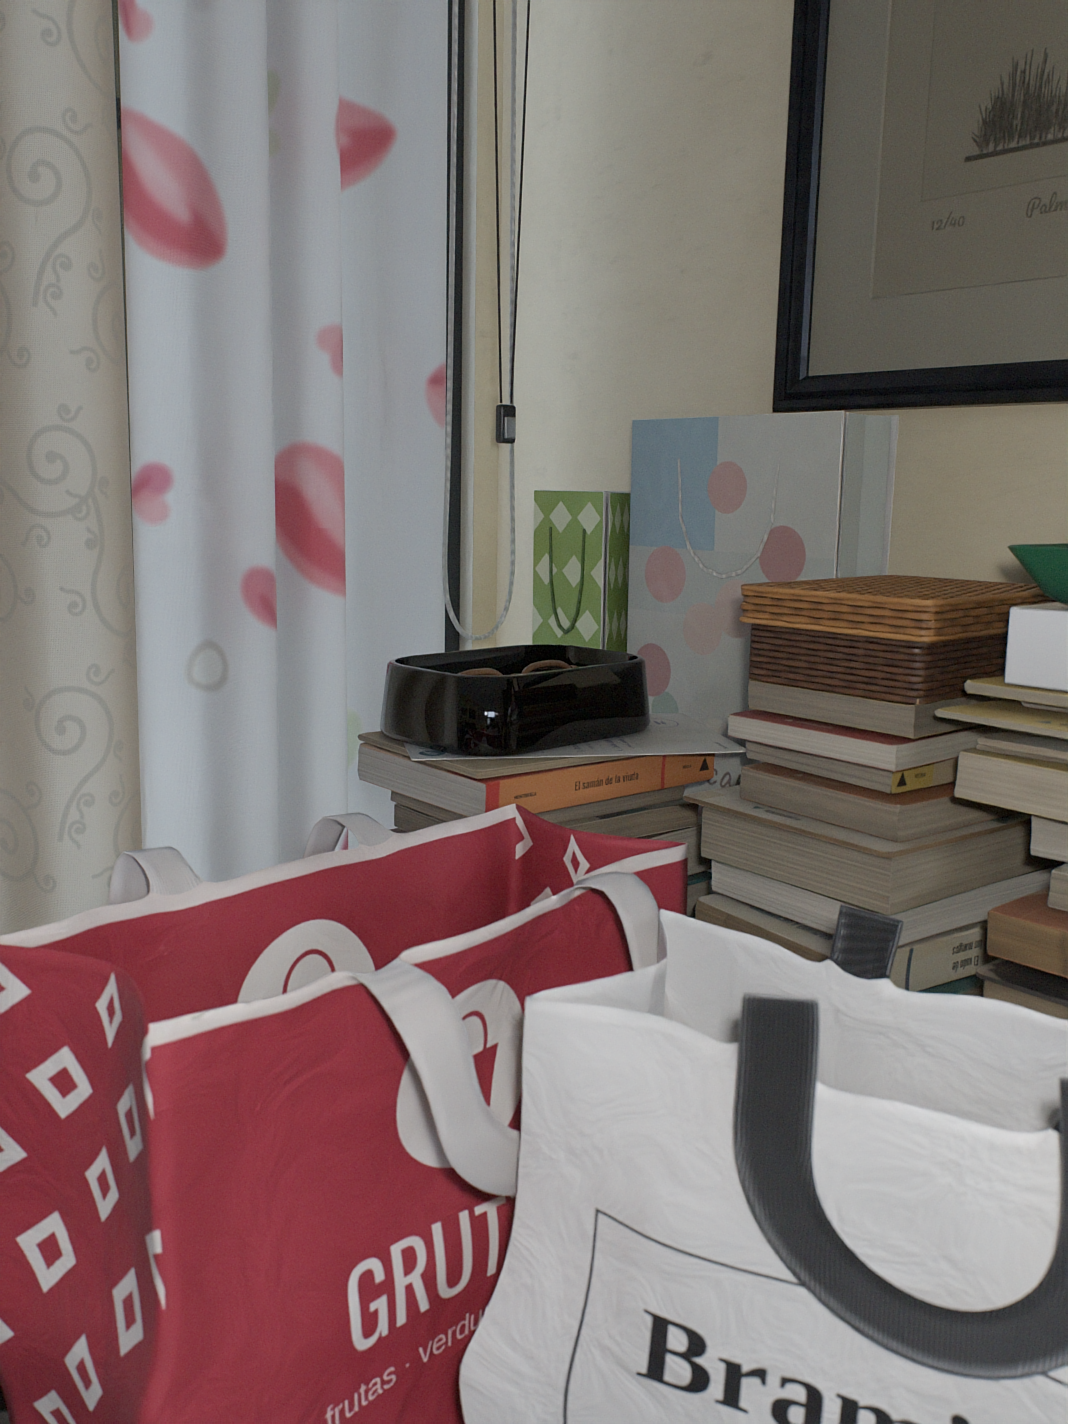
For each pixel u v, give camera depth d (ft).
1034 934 1.875
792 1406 1.422
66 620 3.008
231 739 3.335
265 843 3.376
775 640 2.275
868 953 1.631
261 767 3.338
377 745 2.751
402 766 2.667
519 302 4.026
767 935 2.293
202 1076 1.476
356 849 2.158
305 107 3.238
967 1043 1.570
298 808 3.580
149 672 3.314
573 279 3.821
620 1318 1.511
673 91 3.445
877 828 2.163
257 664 3.292
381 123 3.520
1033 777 1.872
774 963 1.725
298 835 3.594
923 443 2.947
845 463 2.779
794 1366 1.412
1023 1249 1.253
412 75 3.488
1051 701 1.888
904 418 2.980
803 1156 1.334
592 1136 1.516
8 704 3.112
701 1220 1.425
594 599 3.348
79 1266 1.663
